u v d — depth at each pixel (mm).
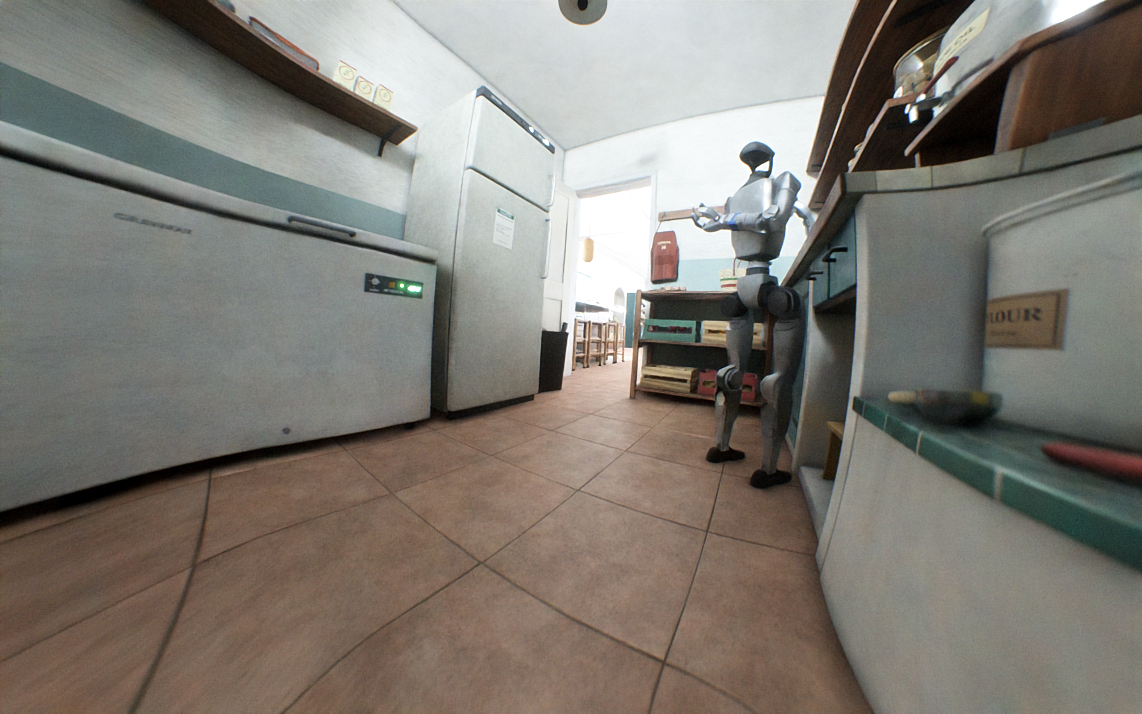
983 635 191
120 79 789
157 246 548
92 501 535
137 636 330
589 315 4919
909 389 441
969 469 192
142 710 280
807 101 1967
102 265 508
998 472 173
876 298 478
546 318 2851
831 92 1203
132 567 405
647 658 351
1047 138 384
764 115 2150
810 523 687
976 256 391
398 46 1480
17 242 469
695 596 480
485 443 1215
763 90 1995
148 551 426
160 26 838
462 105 1466
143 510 505
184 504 519
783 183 884
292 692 275
